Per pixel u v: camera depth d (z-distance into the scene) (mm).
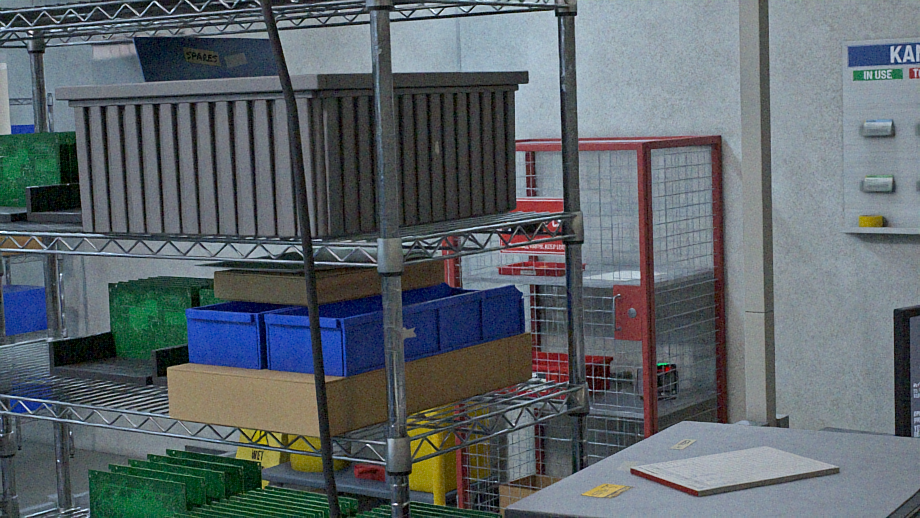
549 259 6832
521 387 2487
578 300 2389
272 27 1988
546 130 6775
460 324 2312
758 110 3952
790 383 6227
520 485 6318
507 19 6835
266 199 2124
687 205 6388
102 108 2278
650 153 5864
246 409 2159
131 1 2268
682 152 6380
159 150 2230
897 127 5858
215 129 2168
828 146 6036
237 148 2150
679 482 1871
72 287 8684
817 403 6169
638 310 5905
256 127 2128
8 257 8564
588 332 6753
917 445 2045
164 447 8380
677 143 6018
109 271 8495
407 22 7153
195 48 2532
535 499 1844
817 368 6154
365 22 2595
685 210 6422
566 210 2378
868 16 5893
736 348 6350
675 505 1794
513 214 2398
